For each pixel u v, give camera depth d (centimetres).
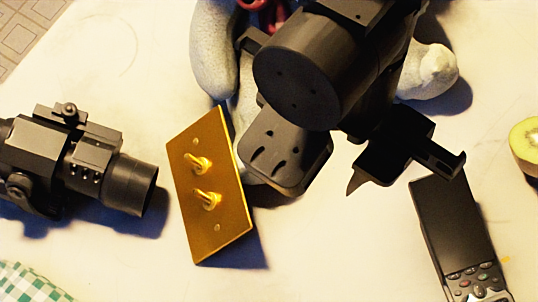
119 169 116.9
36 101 126.4
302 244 118.2
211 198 117.6
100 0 130.6
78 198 121.8
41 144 117.1
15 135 117.1
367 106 88.7
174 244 119.2
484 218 117.9
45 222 121.1
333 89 78.2
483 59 124.5
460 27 126.1
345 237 118.2
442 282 114.1
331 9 79.1
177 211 120.5
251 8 115.2
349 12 79.0
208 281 117.4
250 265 117.8
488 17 126.3
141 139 123.8
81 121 119.2
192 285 117.4
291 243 118.3
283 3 117.1
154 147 123.4
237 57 121.5
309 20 79.7
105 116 125.1
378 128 91.9
